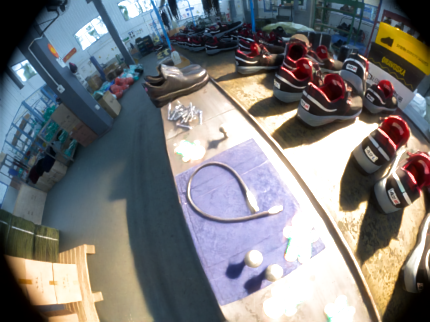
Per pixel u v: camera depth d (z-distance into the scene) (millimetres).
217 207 284
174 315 608
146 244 948
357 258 157
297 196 262
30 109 1434
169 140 427
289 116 382
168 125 471
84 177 1617
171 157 386
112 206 1211
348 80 257
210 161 349
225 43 805
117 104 2427
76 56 4607
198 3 5789
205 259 231
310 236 207
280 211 253
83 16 2870
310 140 324
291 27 992
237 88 514
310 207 243
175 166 366
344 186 242
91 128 1892
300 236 213
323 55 447
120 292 711
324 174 270
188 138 412
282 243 220
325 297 140
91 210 1241
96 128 1958
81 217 1215
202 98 520
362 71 216
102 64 6274
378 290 95
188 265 824
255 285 188
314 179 270
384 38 191
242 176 310
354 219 200
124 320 549
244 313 161
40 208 1486
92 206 1270
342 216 213
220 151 361
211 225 266
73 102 1354
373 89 257
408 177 107
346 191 235
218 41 777
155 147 1520
